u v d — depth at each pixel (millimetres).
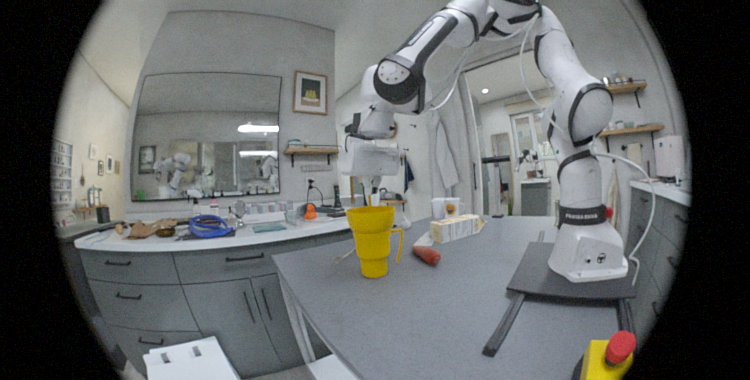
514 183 3354
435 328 249
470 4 304
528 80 2449
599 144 678
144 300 296
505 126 3434
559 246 270
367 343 231
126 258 285
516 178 3315
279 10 1206
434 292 364
